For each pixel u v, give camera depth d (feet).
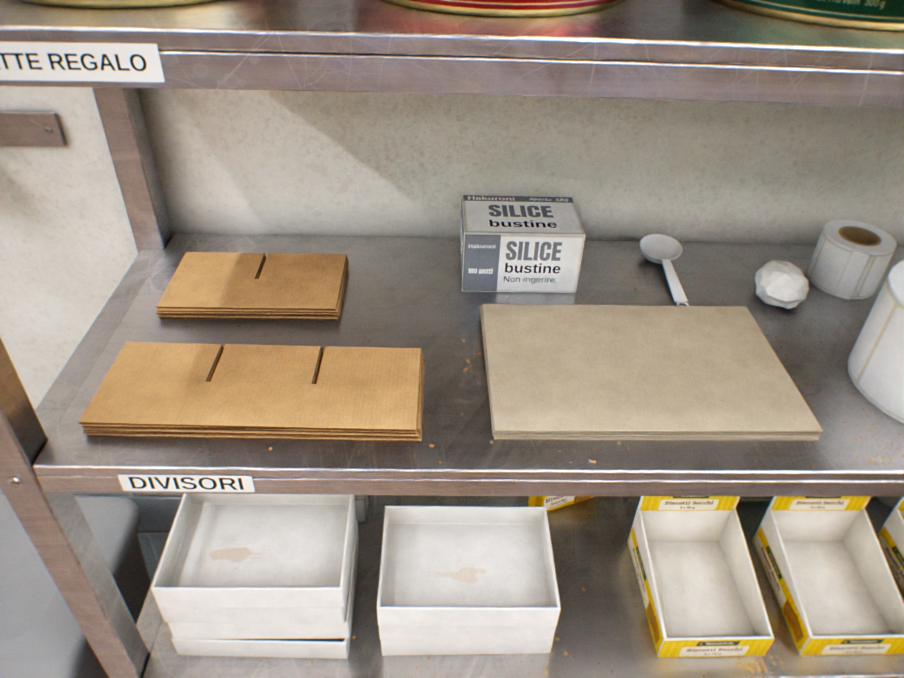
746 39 1.224
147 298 2.464
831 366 2.270
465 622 2.506
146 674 2.569
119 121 2.435
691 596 2.887
